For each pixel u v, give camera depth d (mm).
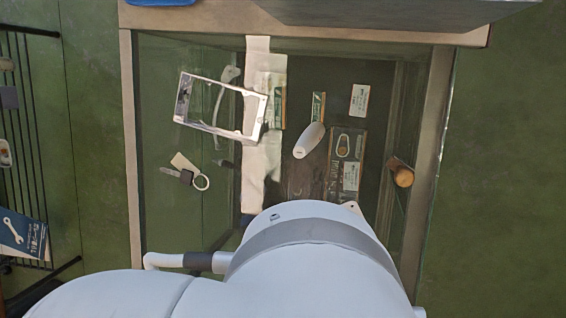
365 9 337
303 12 376
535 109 1272
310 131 432
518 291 1440
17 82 1606
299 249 124
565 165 1299
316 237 132
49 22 1510
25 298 1684
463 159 1355
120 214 1680
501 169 1340
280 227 144
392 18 377
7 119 1661
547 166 1310
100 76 1529
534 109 1272
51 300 90
